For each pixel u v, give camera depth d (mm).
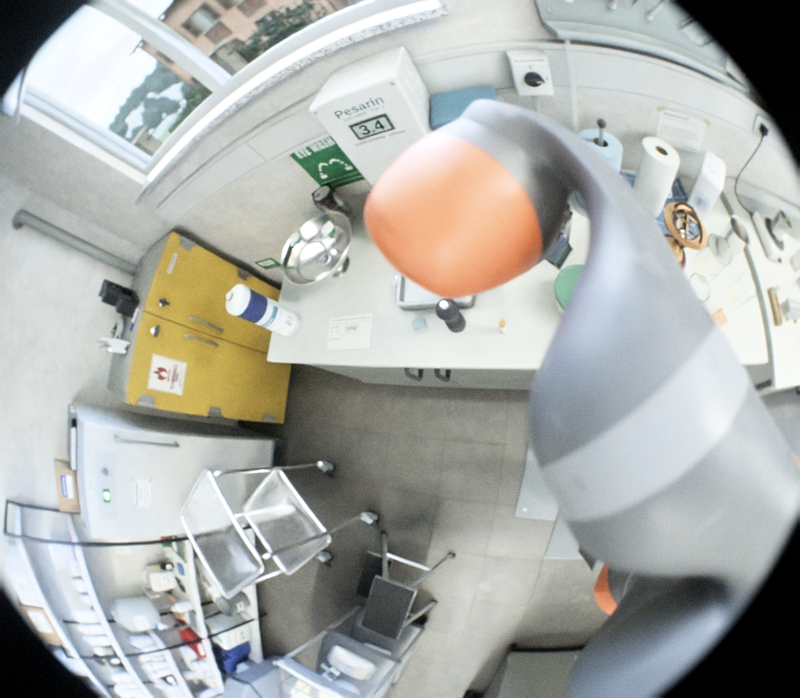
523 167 143
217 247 1523
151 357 1138
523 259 175
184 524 1064
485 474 1397
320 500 1770
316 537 1113
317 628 1474
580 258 633
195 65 438
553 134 117
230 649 1277
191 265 1334
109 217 1079
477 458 1441
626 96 339
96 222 1095
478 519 1338
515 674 631
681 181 482
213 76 503
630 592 124
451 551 1338
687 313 71
